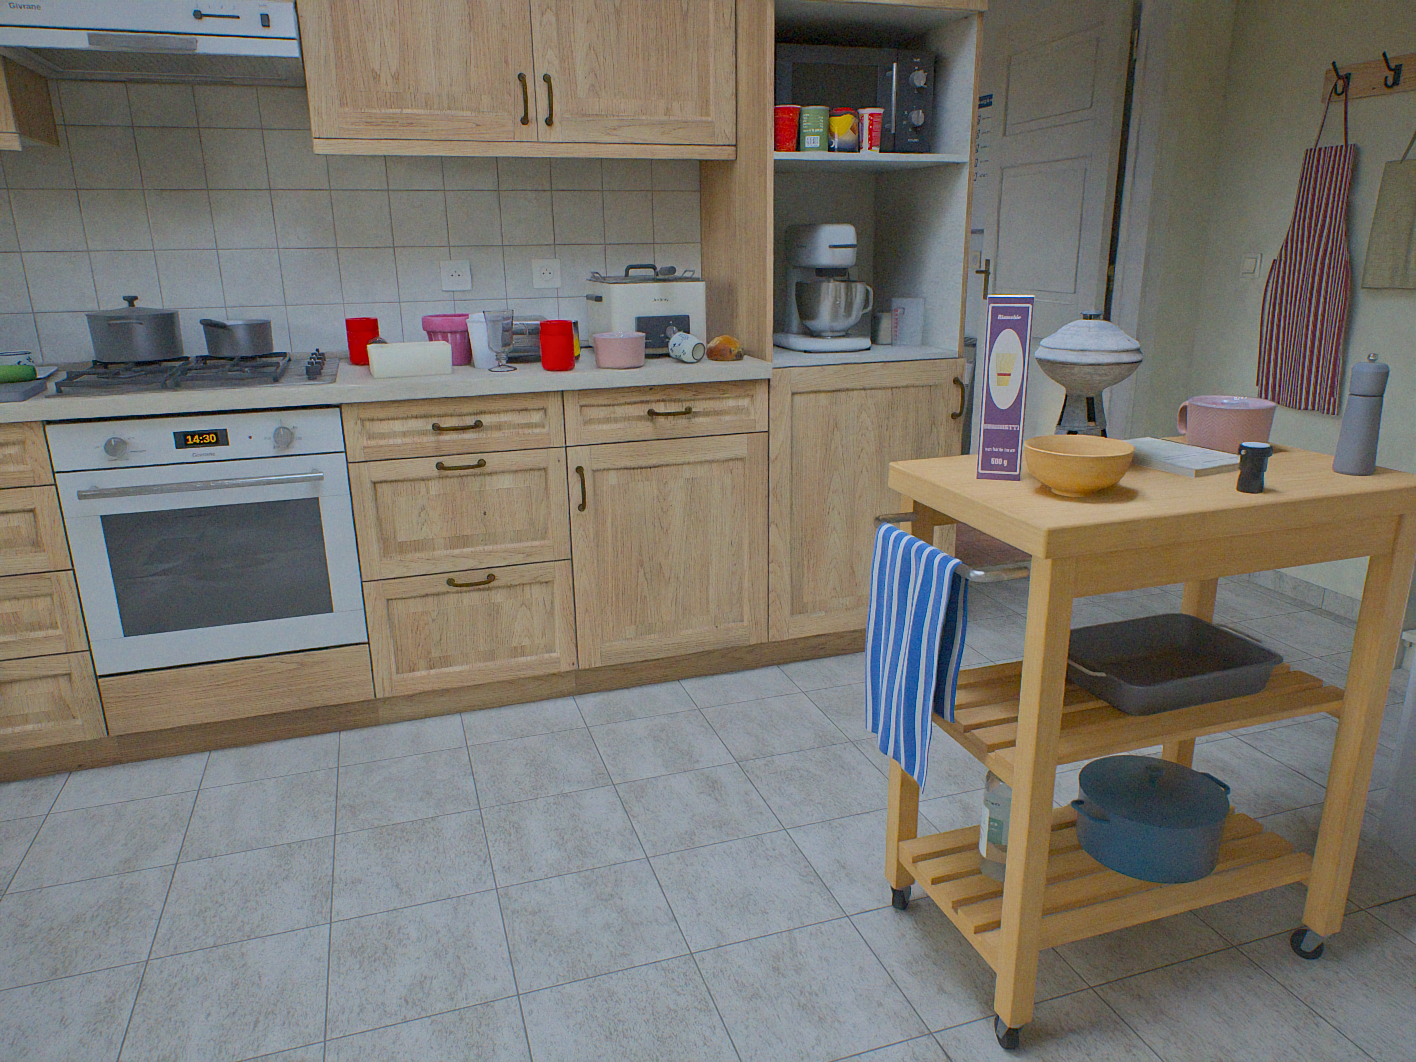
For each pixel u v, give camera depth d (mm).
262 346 2557
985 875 1708
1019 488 1463
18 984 1724
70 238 2551
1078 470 1362
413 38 2385
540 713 2686
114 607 2290
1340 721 1622
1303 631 3176
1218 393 3698
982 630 3214
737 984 1704
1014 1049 1561
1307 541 1443
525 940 1817
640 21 2536
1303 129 3255
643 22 2539
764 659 2954
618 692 2805
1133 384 3742
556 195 2899
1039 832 1422
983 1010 1641
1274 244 3404
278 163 2653
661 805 2244
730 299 2874
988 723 1565
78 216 2543
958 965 1742
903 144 2736
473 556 2528
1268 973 1715
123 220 2577
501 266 2904
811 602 2885
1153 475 1532
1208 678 1572
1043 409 4245
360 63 2364
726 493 2705
